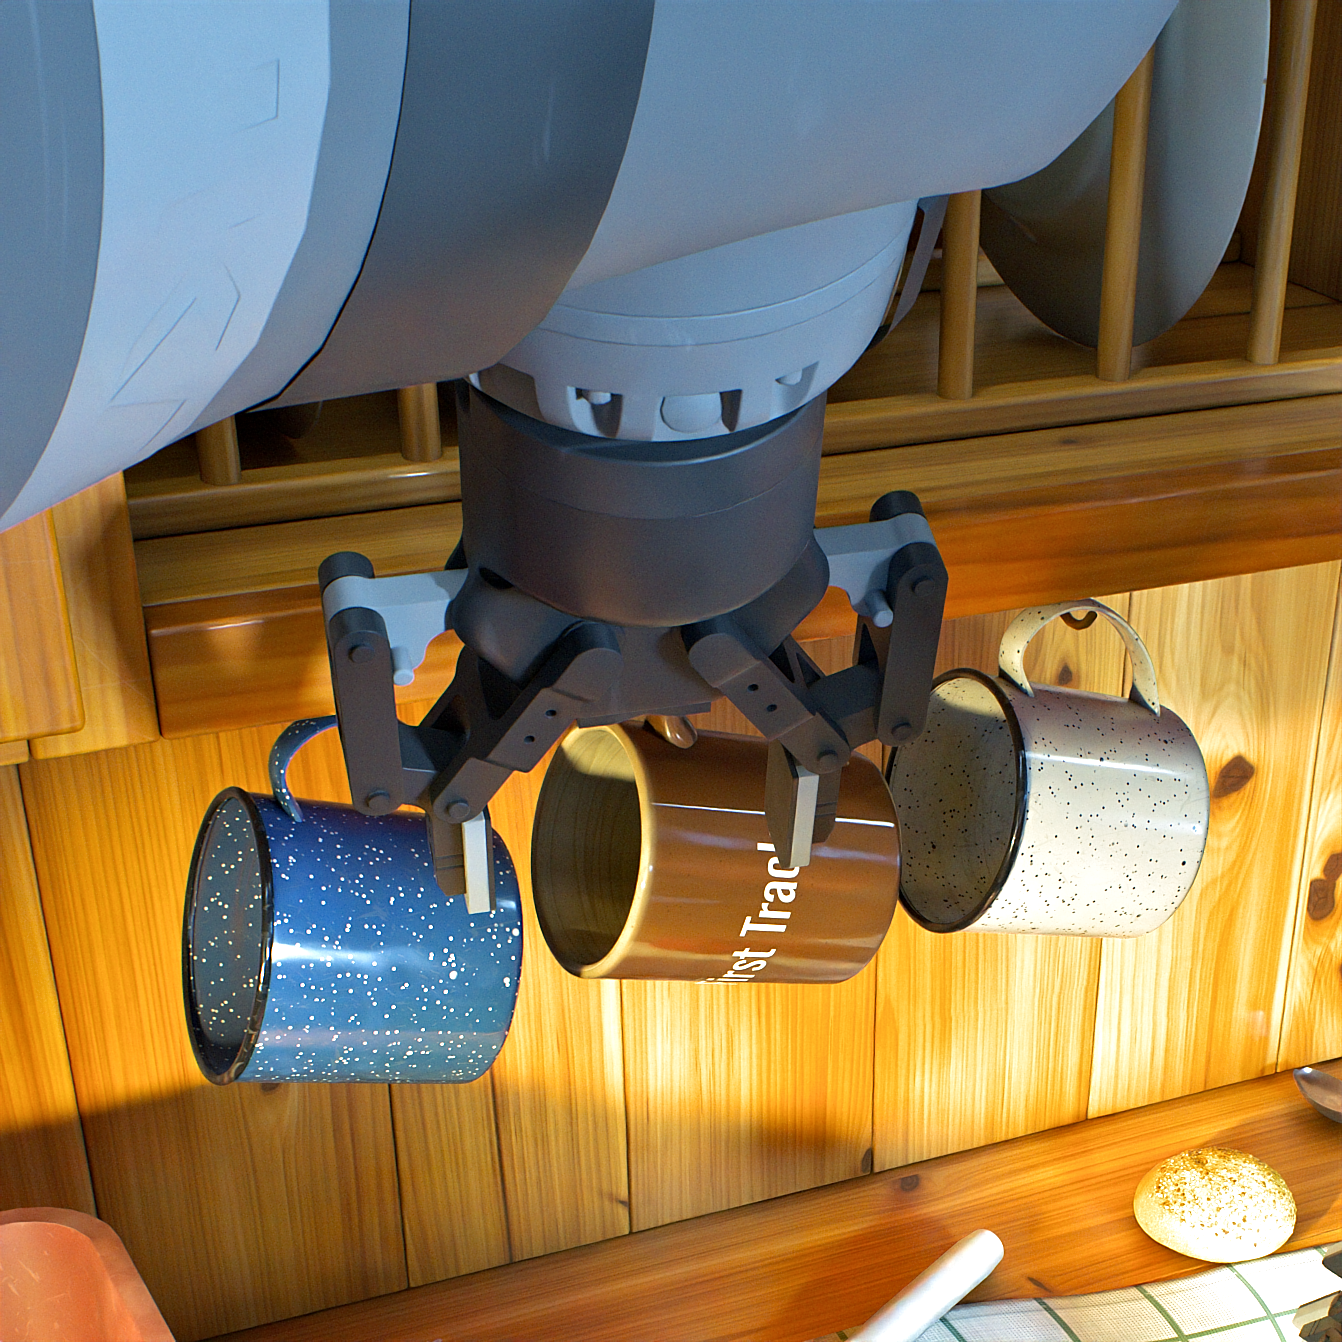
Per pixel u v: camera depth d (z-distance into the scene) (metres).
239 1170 1.037
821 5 0.285
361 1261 1.088
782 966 0.771
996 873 0.858
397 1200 1.081
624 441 0.466
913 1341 1.082
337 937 0.688
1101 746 0.789
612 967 0.742
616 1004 1.081
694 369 0.430
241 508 0.660
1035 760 0.772
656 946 0.738
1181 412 0.780
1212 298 0.909
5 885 0.930
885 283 0.446
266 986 0.679
